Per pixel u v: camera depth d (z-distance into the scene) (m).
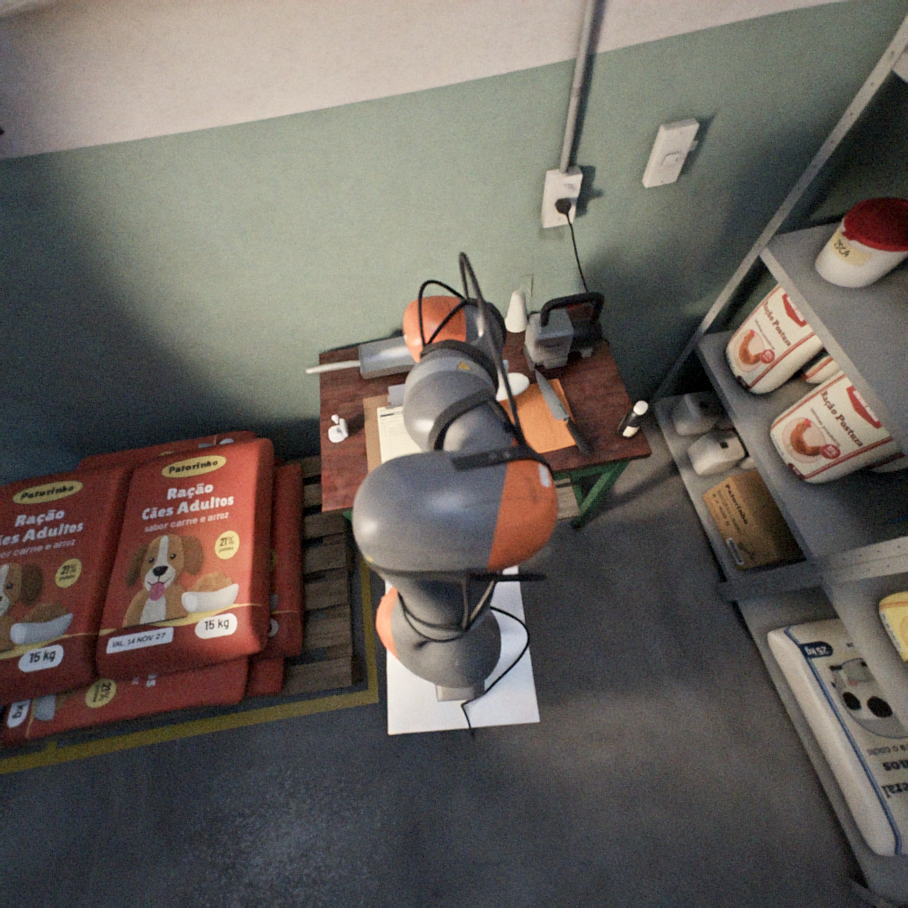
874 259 0.987
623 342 1.590
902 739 1.251
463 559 0.401
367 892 1.372
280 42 0.706
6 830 1.535
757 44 0.819
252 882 1.410
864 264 1.004
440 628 0.544
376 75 0.761
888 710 1.282
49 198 0.863
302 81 0.753
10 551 1.298
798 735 1.450
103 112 0.755
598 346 1.238
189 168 0.846
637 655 1.589
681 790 1.412
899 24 0.822
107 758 1.600
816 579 1.177
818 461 1.167
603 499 1.861
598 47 0.778
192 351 1.287
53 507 1.351
